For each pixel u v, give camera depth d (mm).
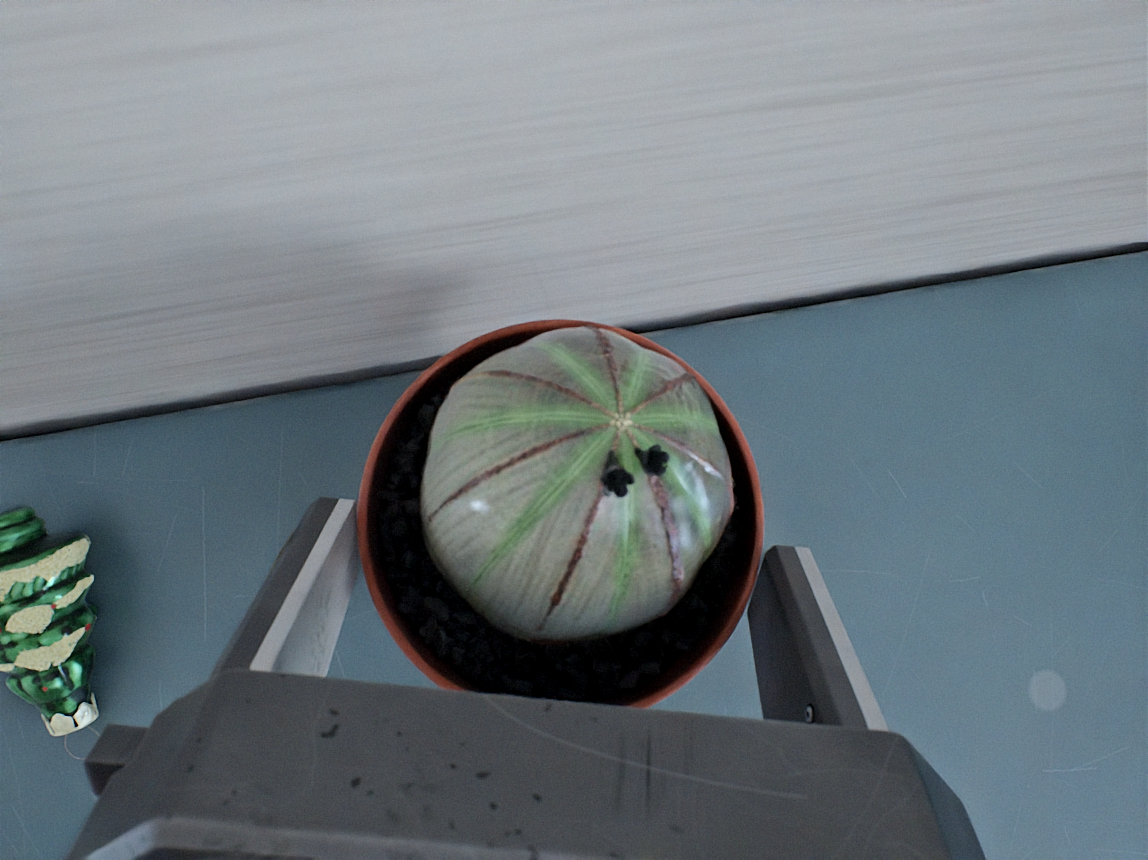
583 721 108
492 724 106
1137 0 126
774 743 108
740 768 105
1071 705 242
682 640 179
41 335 177
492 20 104
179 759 98
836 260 232
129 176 123
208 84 106
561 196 159
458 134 130
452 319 221
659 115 135
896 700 240
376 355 240
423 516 151
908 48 129
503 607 144
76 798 223
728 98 134
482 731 105
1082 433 256
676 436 136
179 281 164
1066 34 133
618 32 112
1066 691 243
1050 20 128
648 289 227
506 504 133
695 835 96
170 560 234
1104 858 236
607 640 180
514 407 136
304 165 130
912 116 152
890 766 107
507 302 215
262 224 147
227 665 123
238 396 255
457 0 99
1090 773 239
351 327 211
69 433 238
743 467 181
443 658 179
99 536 234
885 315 258
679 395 141
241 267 163
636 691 177
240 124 116
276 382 248
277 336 207
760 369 253
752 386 252
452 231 165
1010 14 124
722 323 255
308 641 144
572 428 131
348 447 242
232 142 120
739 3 110
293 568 146
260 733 101
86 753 225
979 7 121
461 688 169
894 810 102
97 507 235
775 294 255
